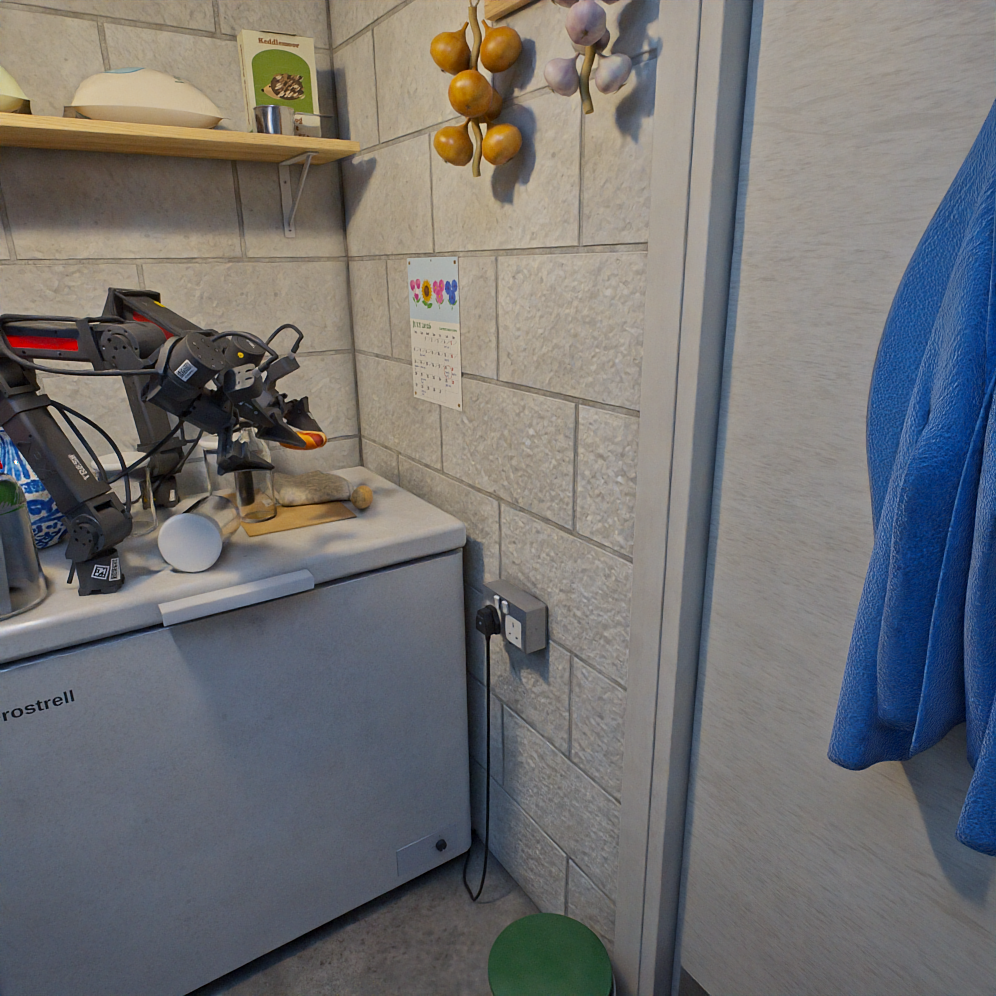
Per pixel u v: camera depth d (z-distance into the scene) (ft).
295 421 4.468
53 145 4.453
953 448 1.862
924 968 2.707
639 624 3.504
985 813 2.023
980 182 2.027
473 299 4.334
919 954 2.714
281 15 5.120
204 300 5.313
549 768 4.580
